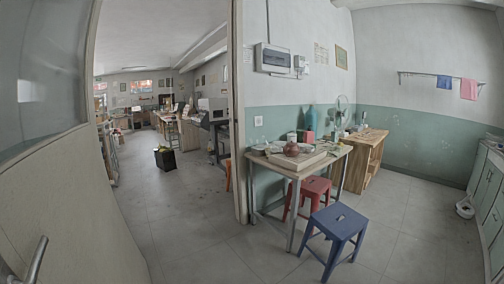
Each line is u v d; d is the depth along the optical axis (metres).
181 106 9.166
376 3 1.812
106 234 0.462
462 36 0.842
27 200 0.098
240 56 1.179
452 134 1.367
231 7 1.091
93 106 0.641
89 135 0.555
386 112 2.308
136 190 1.990
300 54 1.597
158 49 4.530
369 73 2.421
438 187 1.495
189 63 7.026
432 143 1.682
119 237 0.609
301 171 0.990
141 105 7.746
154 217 1.507
